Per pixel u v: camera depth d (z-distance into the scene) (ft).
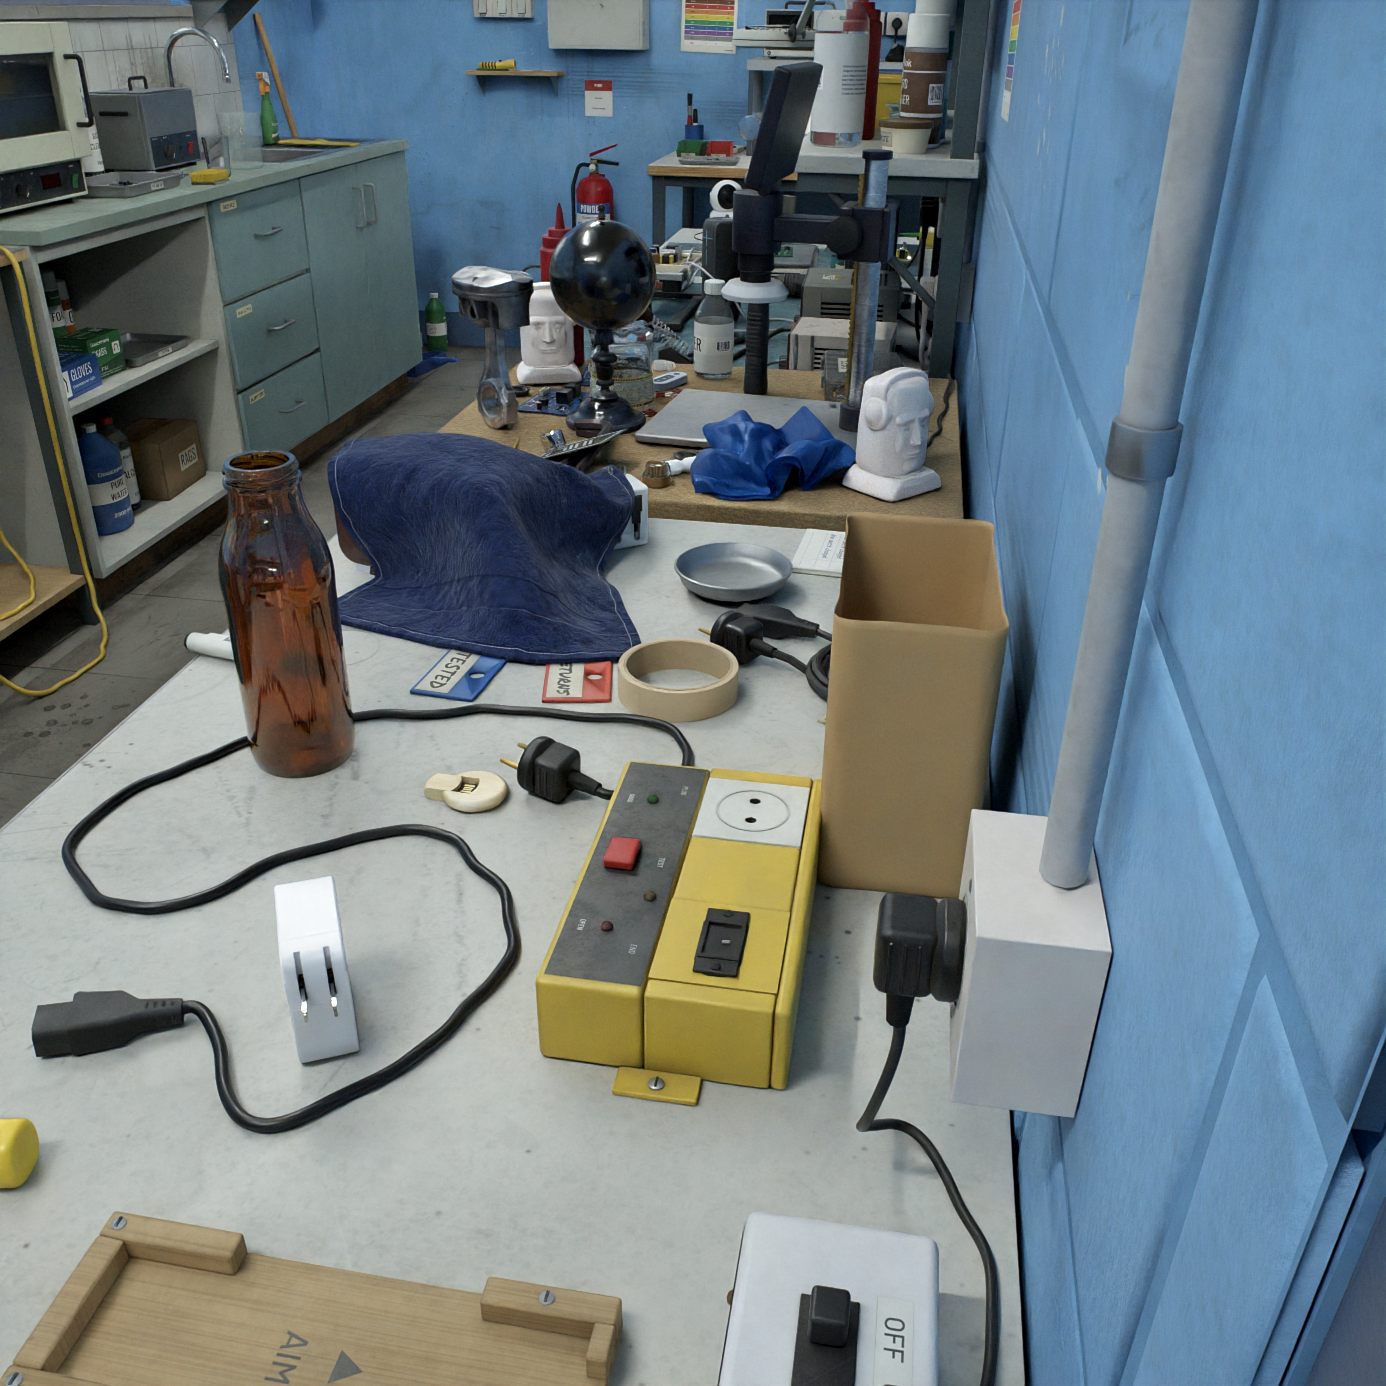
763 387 5.232
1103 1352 1.162
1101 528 1.202
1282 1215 0.744
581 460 4.339
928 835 2.290
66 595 9.312
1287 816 0.802
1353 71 0.802
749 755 2.796
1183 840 1.058
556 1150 1.825
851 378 4.609
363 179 13.493
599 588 3.471
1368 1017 0.649
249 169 11.721
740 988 1.893
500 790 2.608
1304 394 0.847
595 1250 1.678
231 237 11.010
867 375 4.586
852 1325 1.360
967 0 4.964
